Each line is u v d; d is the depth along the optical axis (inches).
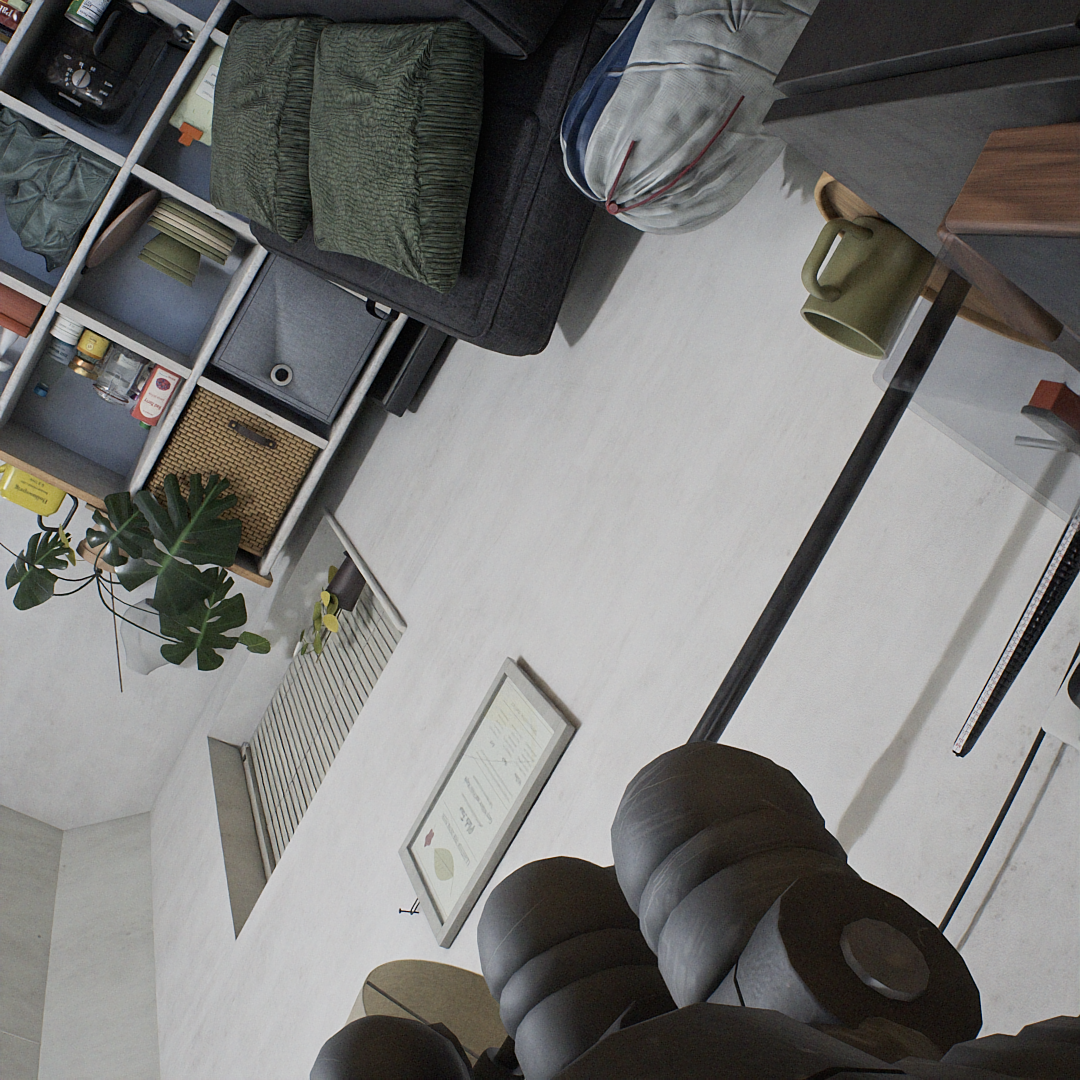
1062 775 31.34
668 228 57.91
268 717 120.96
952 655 37.32
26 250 103.29
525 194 73.20
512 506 76.62
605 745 53.38
